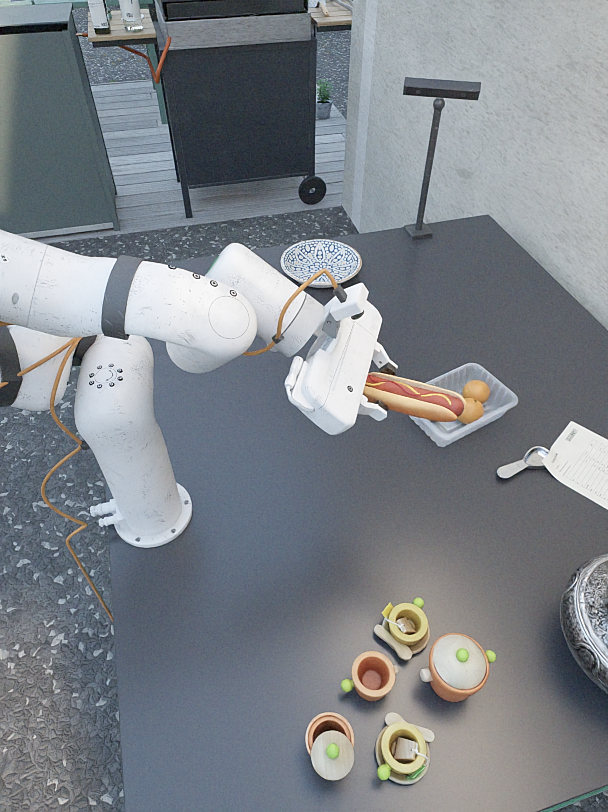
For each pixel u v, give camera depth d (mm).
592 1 1214
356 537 903
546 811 1077
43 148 2604
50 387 660
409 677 758
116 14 2647
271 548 889
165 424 1065
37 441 1997
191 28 2441
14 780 1305
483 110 1679
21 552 1701
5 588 1623
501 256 1466
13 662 1484
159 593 837
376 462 1006
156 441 770
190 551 885
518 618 814
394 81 2225
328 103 3947
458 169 1880
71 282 533
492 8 1549
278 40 2560
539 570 865
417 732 680
